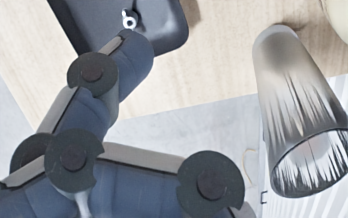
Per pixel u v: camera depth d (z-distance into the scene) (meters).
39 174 0.057
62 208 0.057
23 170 0.057
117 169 0.060
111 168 0.059
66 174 0.058
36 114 0.395
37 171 0.057
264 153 1.892
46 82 0.361
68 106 0.076
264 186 2.116
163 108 0.397
